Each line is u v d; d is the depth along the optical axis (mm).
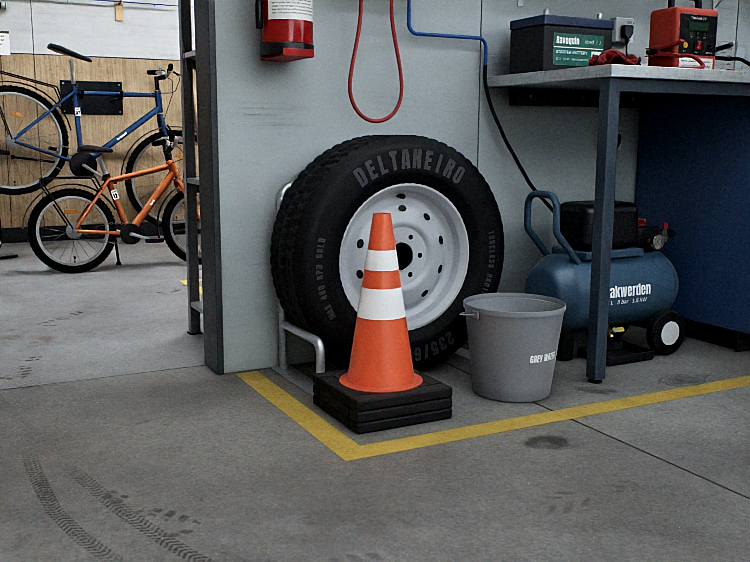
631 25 2976
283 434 2021
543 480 1757
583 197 3067
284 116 2500
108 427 2065
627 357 2654
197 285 3013
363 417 2017
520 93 2824
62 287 3952
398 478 1764
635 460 1868
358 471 1800
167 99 5893
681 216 2980
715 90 2487
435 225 2532
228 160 2443
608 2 2985
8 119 5452
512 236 2948
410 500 1658
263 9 2315
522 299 2455
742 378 2503
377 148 2349
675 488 1720
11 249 5249
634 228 2693
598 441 1983
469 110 2790
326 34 2522
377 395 2051
